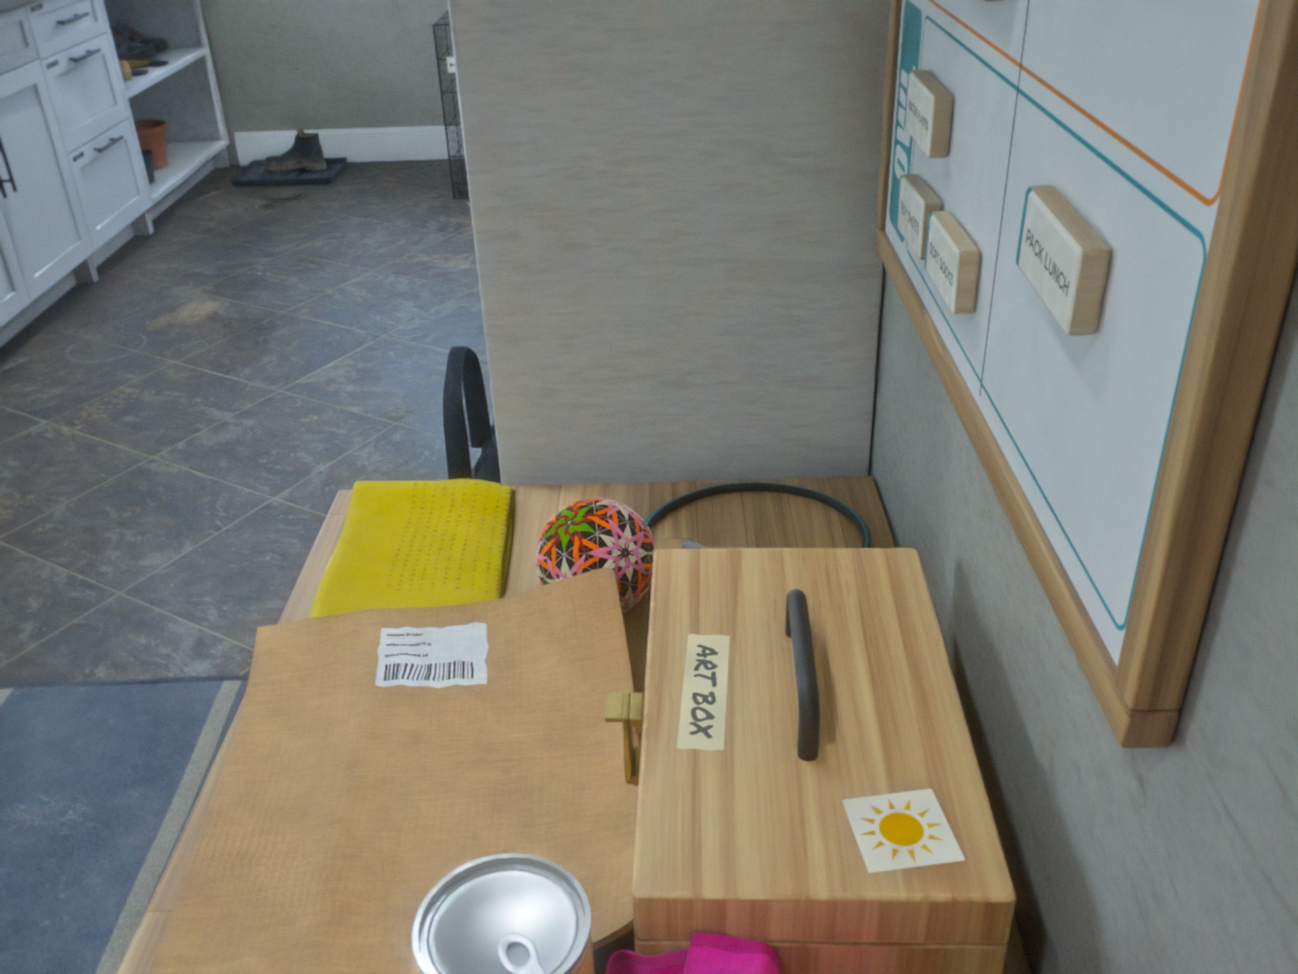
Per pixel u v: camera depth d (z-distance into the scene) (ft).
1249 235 1.072
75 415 9.924
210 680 6.799
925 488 2.751
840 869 1.733
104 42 12.979
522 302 3.231
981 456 1.985
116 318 11.824
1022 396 1.797
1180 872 1.395
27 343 11.335
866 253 3.153
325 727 2.517
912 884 1.704
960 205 2.145
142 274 12.941
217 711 6.557
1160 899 1.456
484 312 3.247
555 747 2.454
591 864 2.144
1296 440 1.111
